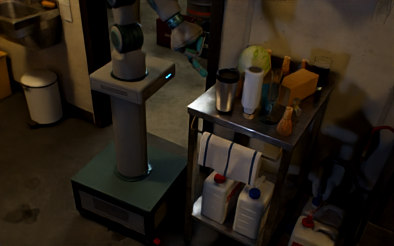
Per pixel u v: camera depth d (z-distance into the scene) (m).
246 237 1.874
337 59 1.740
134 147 1.946
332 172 2.063
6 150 2.679
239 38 1.950
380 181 1.631
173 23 1.241
